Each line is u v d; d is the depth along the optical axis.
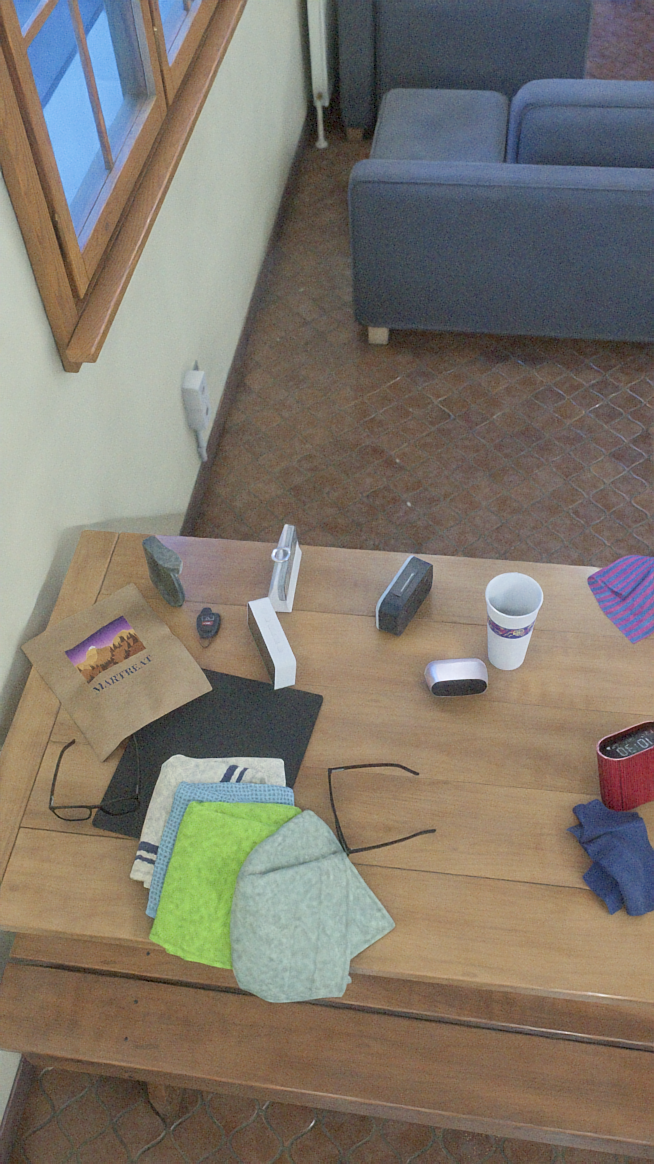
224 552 2.001
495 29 3.821
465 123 3.534
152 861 1.594
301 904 1.525
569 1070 1.692
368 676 1.816
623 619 1.861
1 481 1.799
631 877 1.548
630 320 3.258
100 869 1.623
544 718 1.749
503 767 1.698
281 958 1.498
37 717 1.796
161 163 2.317
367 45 3.934
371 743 1.736
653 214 2.977
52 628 1.908
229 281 3.238
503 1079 1.688
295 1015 1.763
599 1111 1.653
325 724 1.762
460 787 1.680
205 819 1.557
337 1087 1.692
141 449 2.529
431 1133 2.052
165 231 2.575
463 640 1.852
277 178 3.808
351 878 1.568
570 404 3.281
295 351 3.496
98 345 1.958
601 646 1.831
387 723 1.757
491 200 3.016
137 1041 1.750
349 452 3.199
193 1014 1.772
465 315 3.331
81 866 1.628
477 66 3.933
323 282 3.717
